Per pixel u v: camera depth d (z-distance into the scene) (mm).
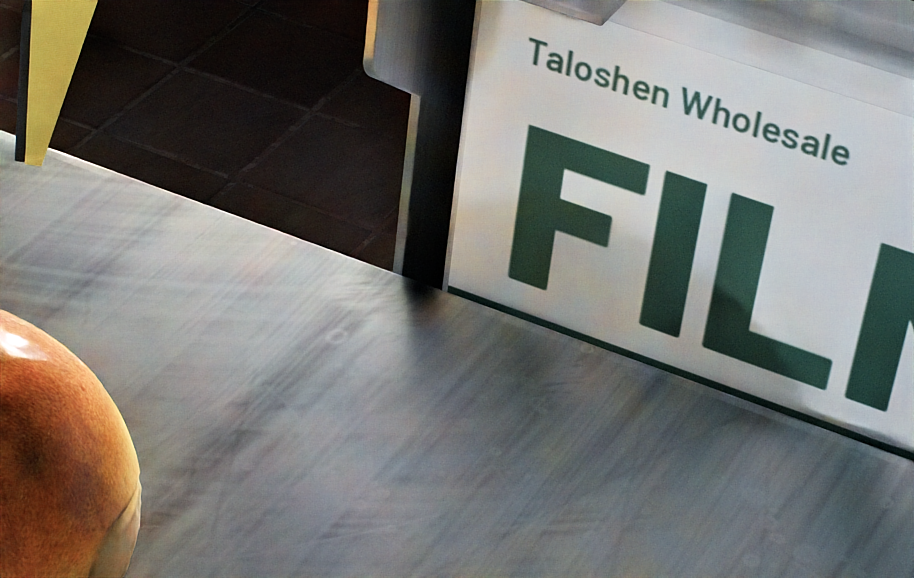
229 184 2384
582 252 622
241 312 621
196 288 627
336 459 576
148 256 637
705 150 591
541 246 627
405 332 621
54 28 436
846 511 580
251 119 2484
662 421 601
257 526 554
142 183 665
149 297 622
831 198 582
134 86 2513
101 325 610
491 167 621
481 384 606
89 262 632
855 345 599
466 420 594
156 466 567
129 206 655
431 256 664
